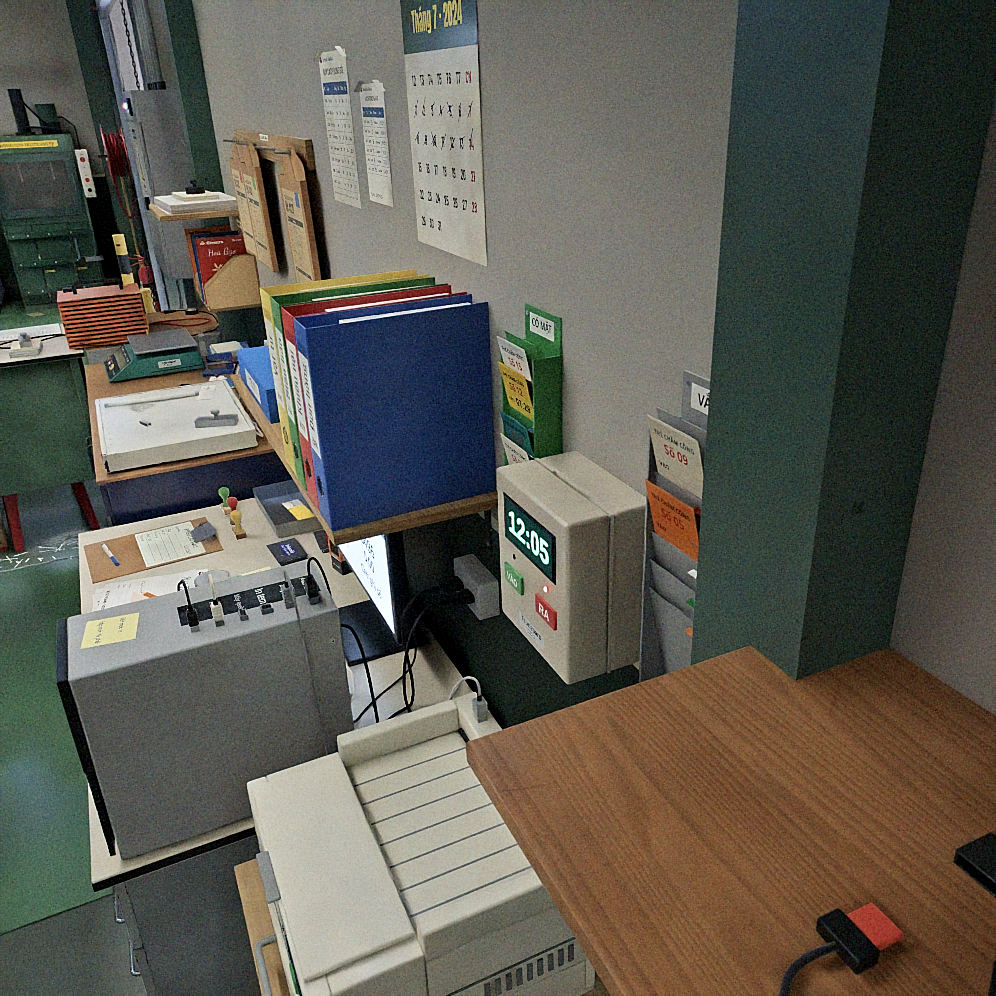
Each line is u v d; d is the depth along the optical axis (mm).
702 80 784
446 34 1255
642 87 865
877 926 475
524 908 1028
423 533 1911
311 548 2281
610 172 947
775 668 696
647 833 548
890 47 497
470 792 1224
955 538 638
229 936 1515
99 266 8625
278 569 1468
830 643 683
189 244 3372
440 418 1351
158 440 2504
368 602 2002
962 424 613
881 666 694
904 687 670
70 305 3755
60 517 4252
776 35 564
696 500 866
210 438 2517
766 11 567
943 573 655
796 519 641
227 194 3430
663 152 856
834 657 692
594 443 1108
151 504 2496
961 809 558
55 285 8518
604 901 504
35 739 2773
